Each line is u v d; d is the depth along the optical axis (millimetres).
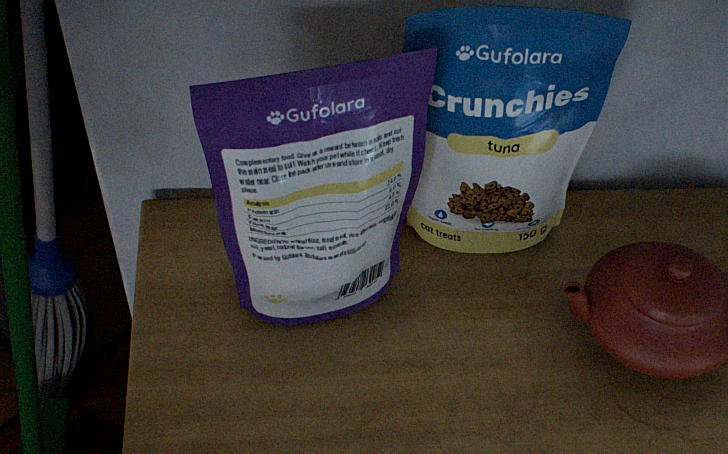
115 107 674
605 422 648
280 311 654
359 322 675
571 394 658
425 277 703
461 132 626
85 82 655
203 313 666
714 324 641
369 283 667
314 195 582
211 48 647
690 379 675
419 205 699
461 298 696
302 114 547
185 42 641
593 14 589
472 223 695
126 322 1622
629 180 792
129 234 769
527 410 647
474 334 679
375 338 668
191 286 678
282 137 550
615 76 708
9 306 1031
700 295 635
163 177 728
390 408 638
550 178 664
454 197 676
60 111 1882
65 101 1904
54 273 1358
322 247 604
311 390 640
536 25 594
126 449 602
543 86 618
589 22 594
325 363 653
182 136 700
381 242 627
